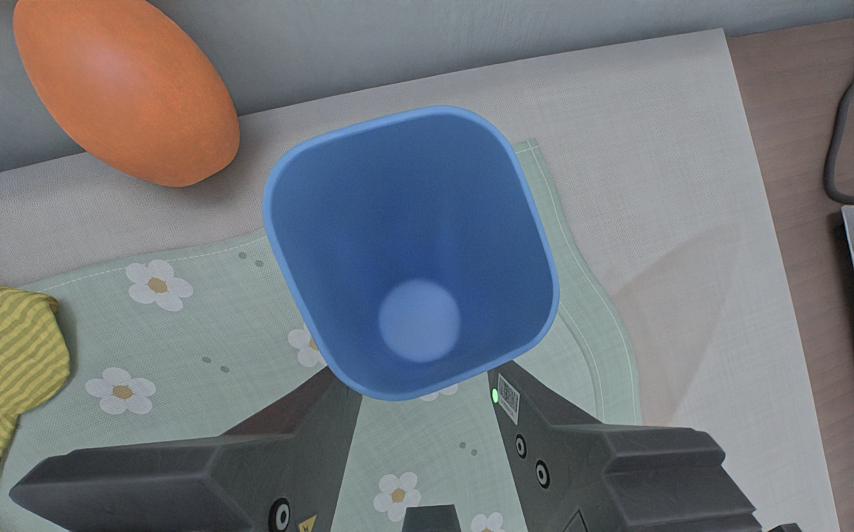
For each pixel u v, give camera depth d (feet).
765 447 0.860
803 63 0.866
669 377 0.796
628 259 0.759
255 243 0.610
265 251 0.614
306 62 0.592
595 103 0.725
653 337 0.781
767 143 0.856
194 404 0.607
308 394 0.273
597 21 0.706
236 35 0.514
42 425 0.563
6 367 0.528
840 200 0.823
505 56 0.719
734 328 0.823
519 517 0.736
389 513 0.684
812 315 0.912
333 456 0.304
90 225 0.565
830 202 0.905
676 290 0.786
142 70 0.387
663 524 0.177
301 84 0.628
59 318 0.558
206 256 0.596
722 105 0.785
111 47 0.366
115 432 0.583
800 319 0.904
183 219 0.591
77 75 0.366
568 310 0.731
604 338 0.749
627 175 0.748
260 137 0.611
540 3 0.629
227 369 0.615
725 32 0.852
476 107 0.677
